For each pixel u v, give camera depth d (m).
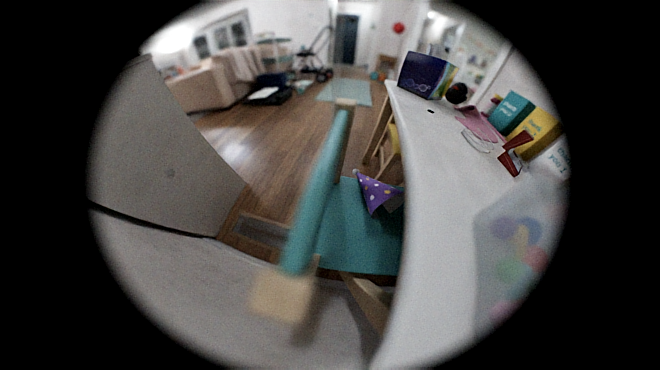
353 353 0.066
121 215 0.133
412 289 0.062
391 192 0.256
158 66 1.372
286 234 0.527
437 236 0.083
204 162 0.380
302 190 0.654
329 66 3.060
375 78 2.079
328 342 0.087
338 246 0.268
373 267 0.240
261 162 0.752
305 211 0.083
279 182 0.676
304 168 0.733
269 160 0.762
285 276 0.059
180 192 0.304
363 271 0.236
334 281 0.407
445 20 1.093
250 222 0.542
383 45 1.805
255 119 1.050
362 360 0.053
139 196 0.173
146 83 0.110
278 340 0.075
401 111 0.199
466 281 0.058
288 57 1.273
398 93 0.269
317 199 0.088
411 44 1.214
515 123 0.179
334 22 1.889
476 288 0.052
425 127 0.174
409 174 0.127
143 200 0.185
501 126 0.220
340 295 0.285
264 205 0.599
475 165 0.133
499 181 0.119
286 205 0.605
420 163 0.127
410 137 0.153
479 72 1.430
